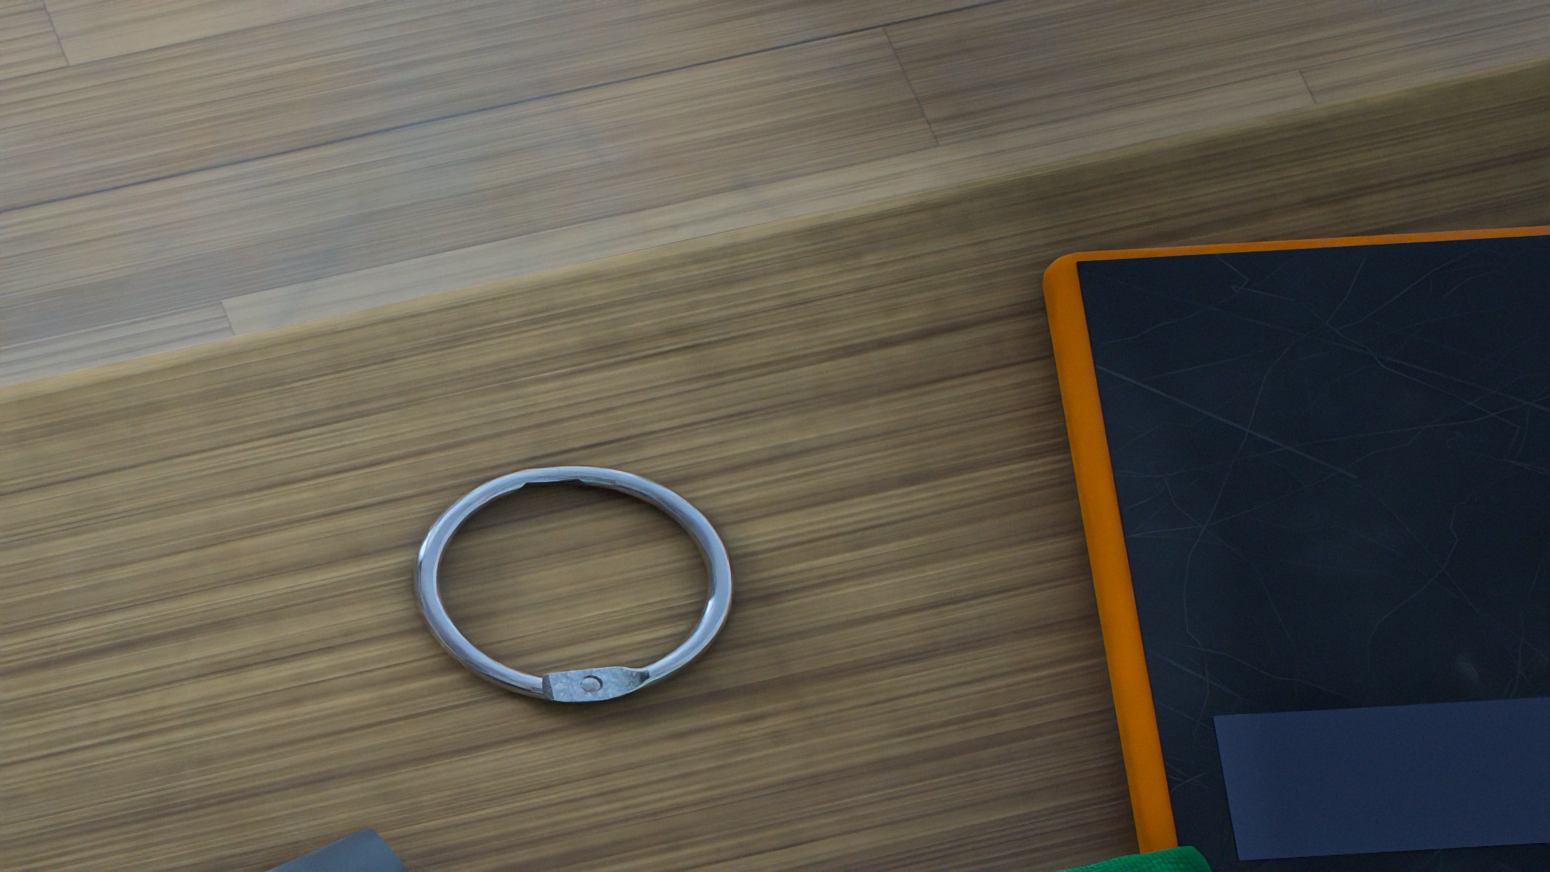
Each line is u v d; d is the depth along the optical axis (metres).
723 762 0.466
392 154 1.434
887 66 1.444
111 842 0.463
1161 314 0.472
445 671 0.469
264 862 0.462
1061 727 0.467
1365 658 0.459
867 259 0.485
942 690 0.469
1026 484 0.476
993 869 0.462
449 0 1.451
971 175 1.431
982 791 0.465
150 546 0.474
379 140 1.435
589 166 1.432
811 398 0.479
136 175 1.431
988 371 0.480
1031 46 1.446
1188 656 0.459
